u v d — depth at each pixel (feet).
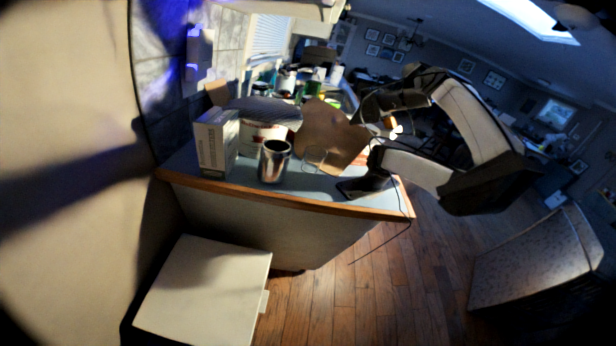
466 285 3.220
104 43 0.619
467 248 4.268
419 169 1.052
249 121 1.475
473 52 11.712
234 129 1.371
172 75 1.221
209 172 1.409
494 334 1.929
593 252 1.044
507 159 0.510
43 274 0.425
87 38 0.519
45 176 0.522
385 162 1.374
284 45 4.673
